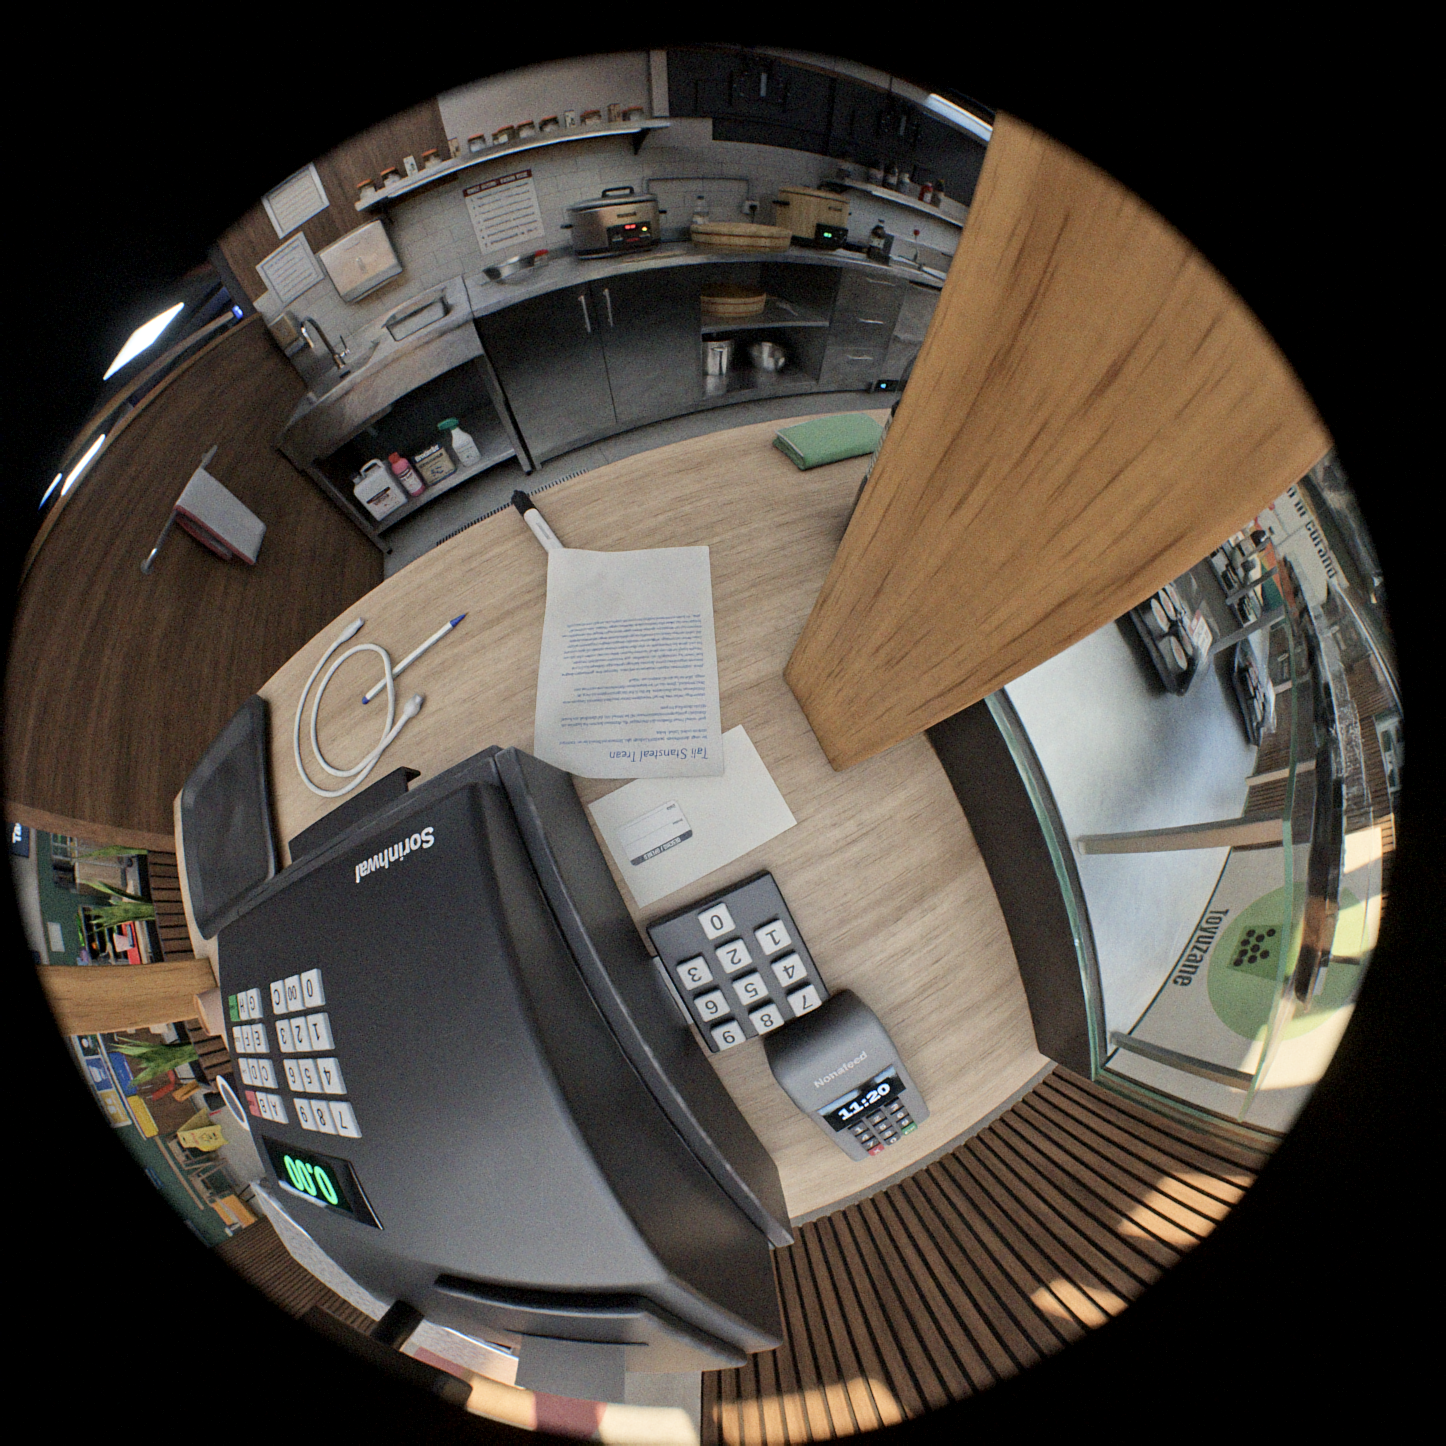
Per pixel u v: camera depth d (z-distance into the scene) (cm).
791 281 109.8
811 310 117.7
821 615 20.6
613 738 30.1
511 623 32.6
